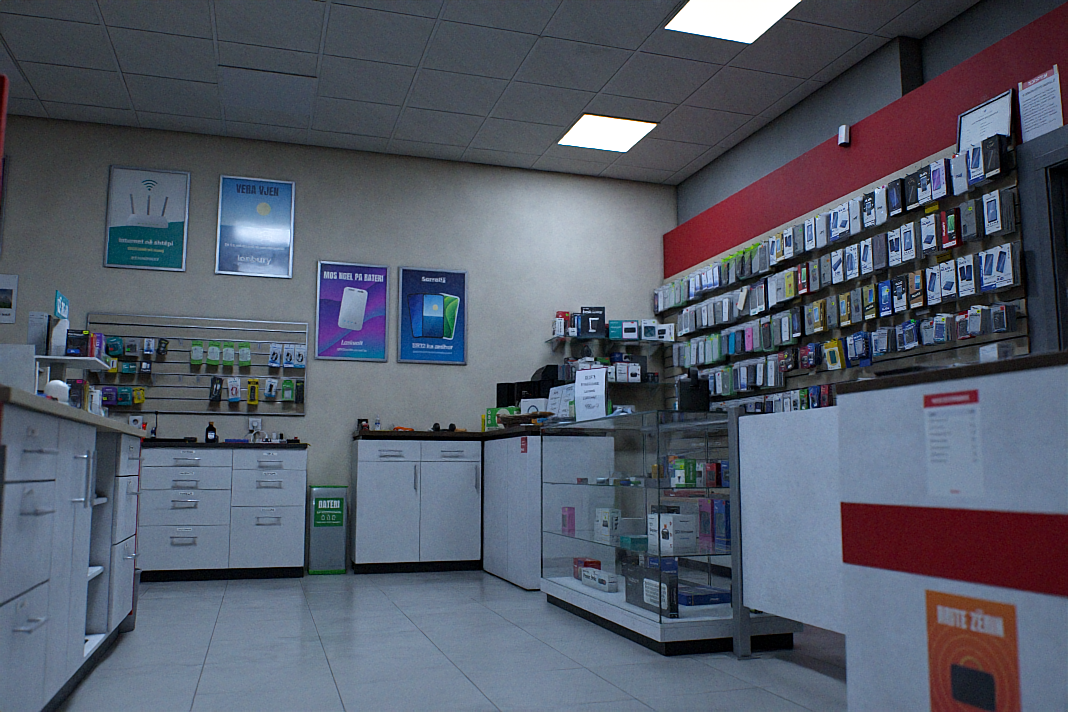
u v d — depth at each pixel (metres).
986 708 1.675
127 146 6.105
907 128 4.534
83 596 2.650
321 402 6.315
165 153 6.179
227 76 5.327
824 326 4.994
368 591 5.091
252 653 3.361
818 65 5.201
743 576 3.314
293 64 5.199
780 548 3.086
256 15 4.628
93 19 4.649
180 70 5.266
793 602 2.997
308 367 6.315
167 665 3.142
